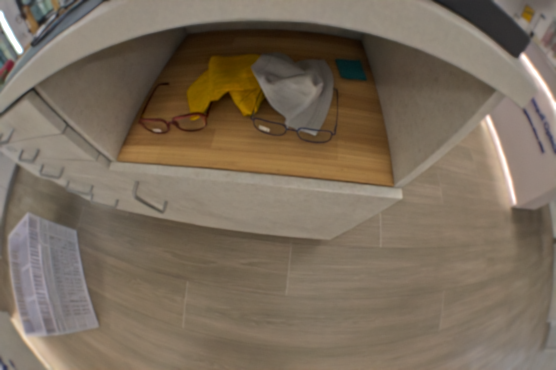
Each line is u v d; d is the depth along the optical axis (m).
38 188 0.980
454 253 0.848
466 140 1.122
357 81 0.407
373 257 0.865
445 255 0.848
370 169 0.330
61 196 0.960
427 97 0.222
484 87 0.116
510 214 0.907
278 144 0.345
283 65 0.376
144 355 0.668
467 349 0.613
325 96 0.381
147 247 0.874
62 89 0.173
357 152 0.341
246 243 0.894
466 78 0.140
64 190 0.976
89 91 0.232
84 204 0.944
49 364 0.435
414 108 0.259
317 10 0.081
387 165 0.333
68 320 0.508
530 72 0.512
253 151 0.340
